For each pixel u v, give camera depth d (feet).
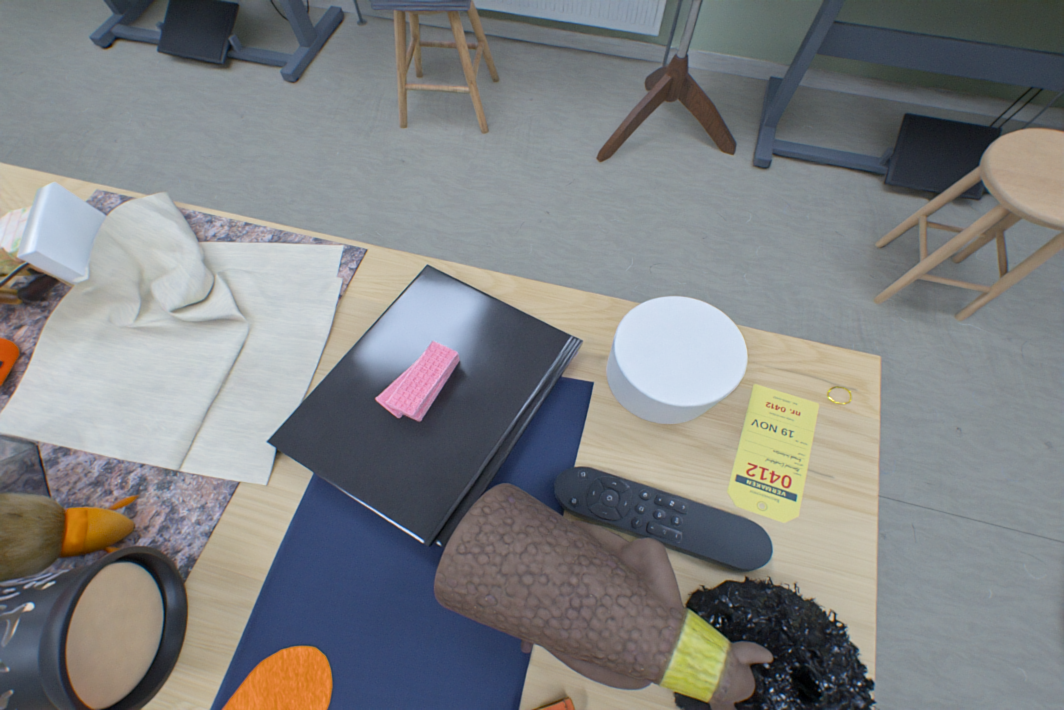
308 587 1.310
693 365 1.344
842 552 1.337
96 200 1.868
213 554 1.350
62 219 1.476
